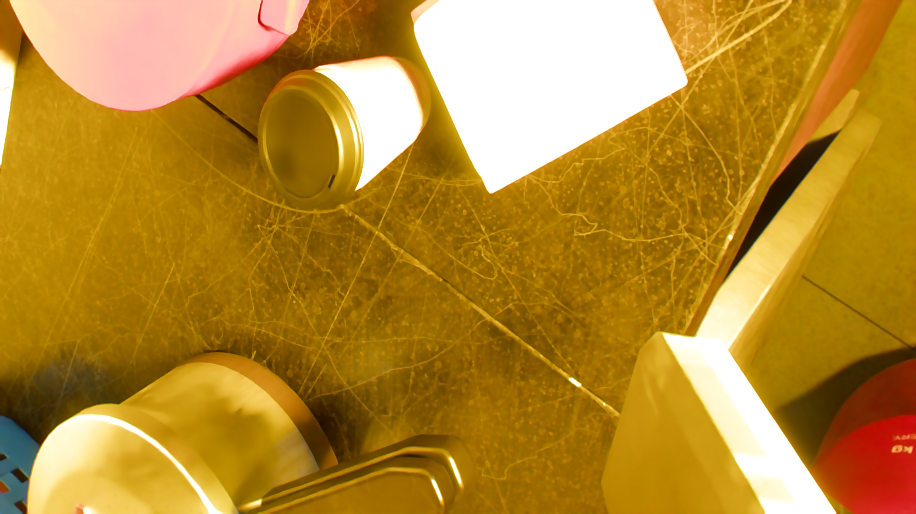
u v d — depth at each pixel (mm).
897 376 1242
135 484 694
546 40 593
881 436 1127
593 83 581
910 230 1329
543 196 643
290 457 745
